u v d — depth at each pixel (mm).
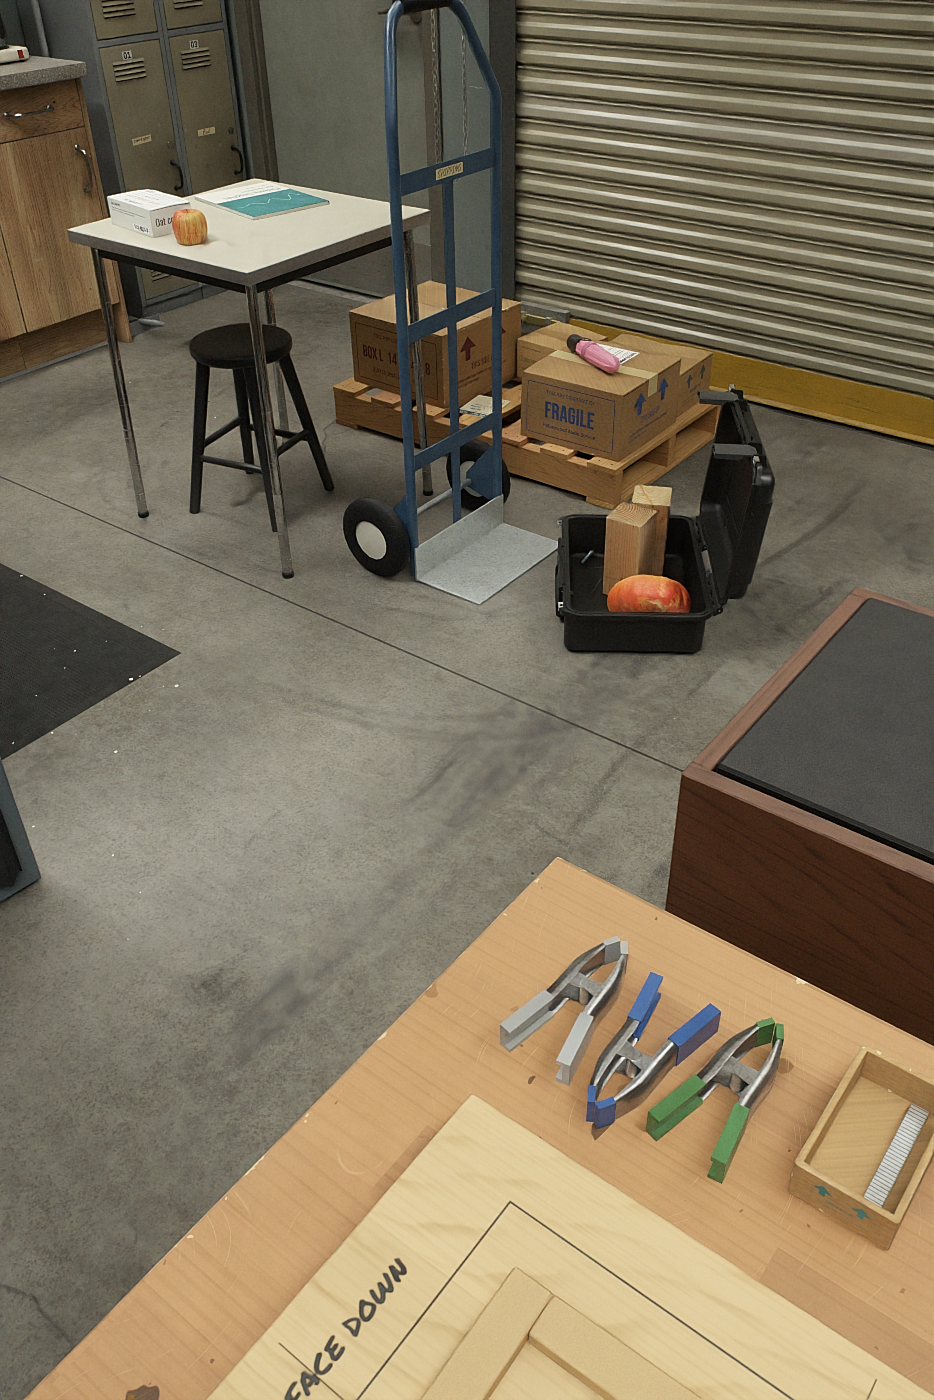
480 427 2804
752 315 3534
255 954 1870
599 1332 554
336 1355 558
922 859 851
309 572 2852
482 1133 653
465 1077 725
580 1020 733
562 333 3503
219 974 1838
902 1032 746
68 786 2215
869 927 890
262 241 2547
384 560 2772
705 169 3400
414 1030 754
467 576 2810
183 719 2379
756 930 970
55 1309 1420
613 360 3008
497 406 2823
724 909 981
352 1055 1711
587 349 3087
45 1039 1744
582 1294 580
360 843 2074
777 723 973
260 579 2829
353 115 4192
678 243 3568
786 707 990
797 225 3307
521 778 2210
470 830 2096
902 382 3343
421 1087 720
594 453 3077
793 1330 564
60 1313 1416
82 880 2012
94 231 2639
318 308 4482
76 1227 1504
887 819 876
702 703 2391
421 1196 623
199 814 2144
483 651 2559
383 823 2115
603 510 3088
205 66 4222
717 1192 660
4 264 3712
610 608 2546
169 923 1928
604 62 3418
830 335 3413
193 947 1885
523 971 792
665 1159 677
